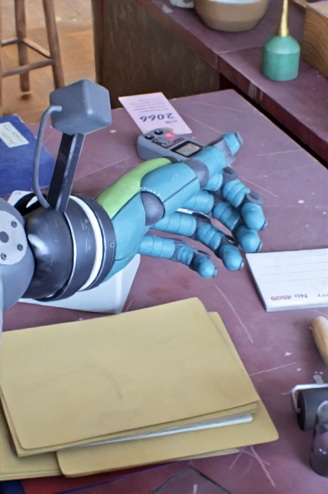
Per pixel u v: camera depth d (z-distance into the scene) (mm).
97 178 1436
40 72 3541
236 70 1710
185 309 1140
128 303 1203
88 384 1038
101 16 2242
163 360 1073
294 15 1923
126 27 2133
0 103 3056
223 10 1793
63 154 579
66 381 1040
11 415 993
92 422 991
